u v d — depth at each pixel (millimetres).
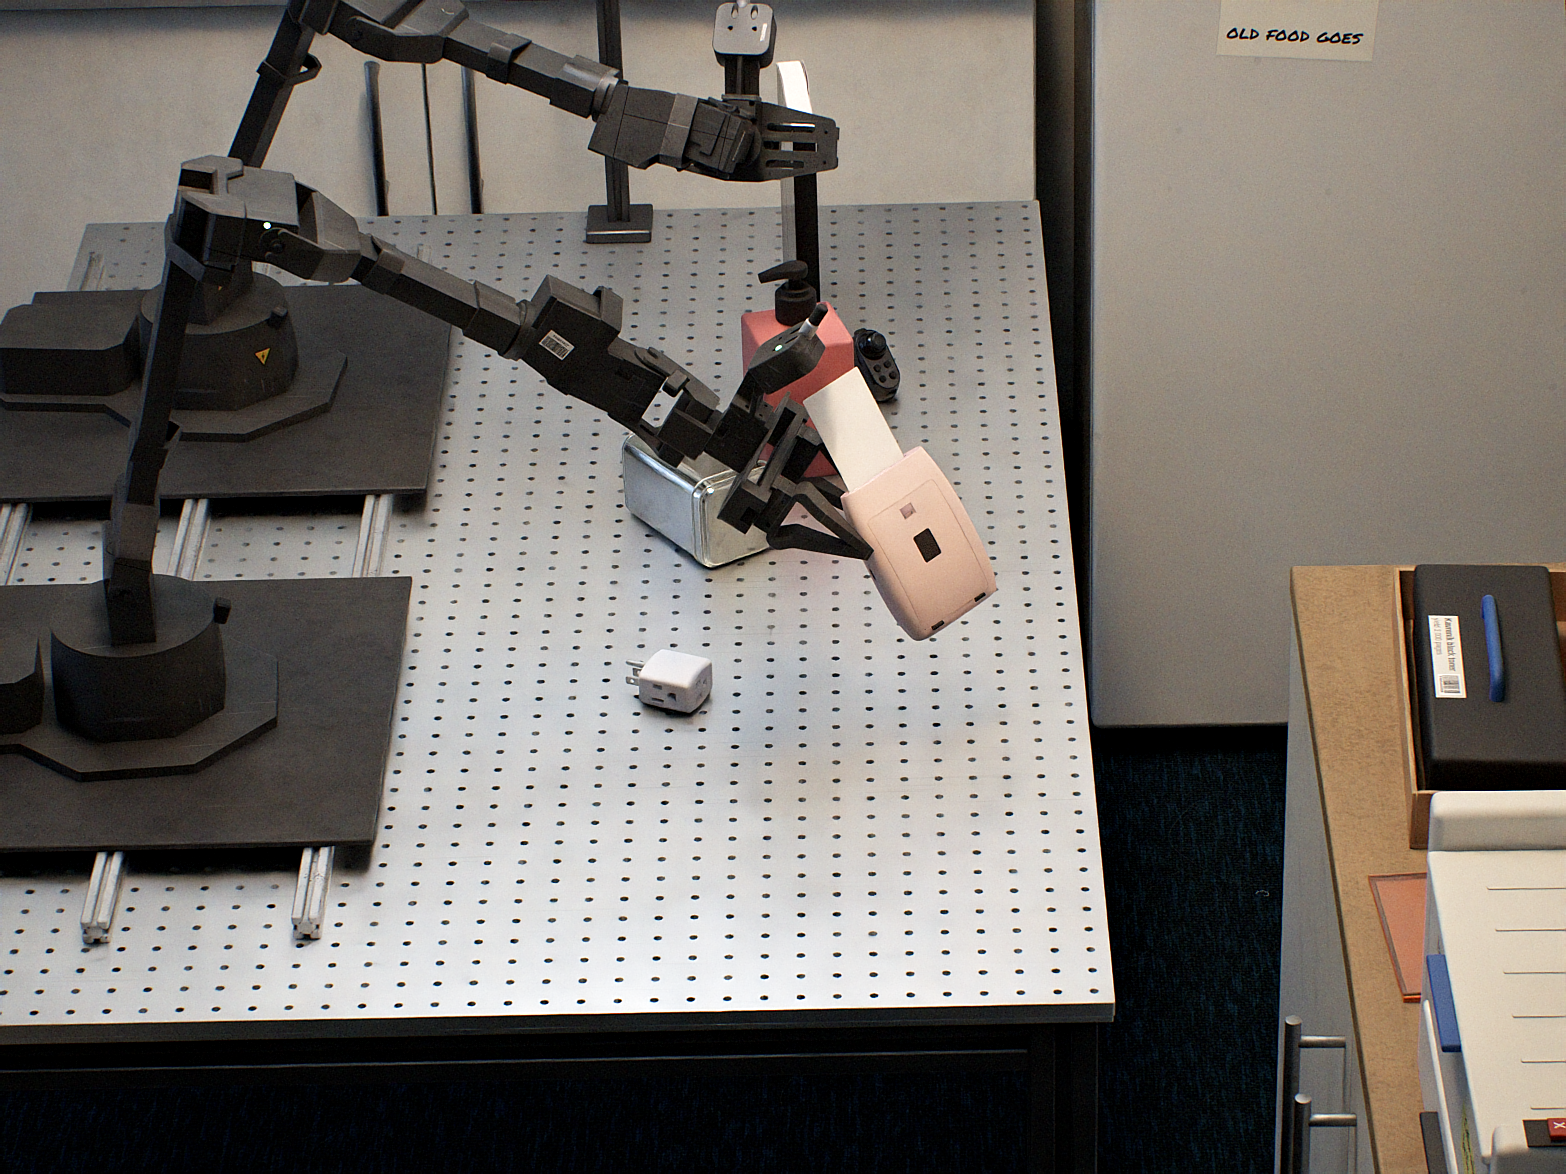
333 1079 3183
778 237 4190
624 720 3466
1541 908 2925
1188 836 4669
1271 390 4560
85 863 3319
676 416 3339
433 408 3858
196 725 3412
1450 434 4581
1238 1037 4366
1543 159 4423
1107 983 3150
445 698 3502
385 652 3513
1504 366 4540
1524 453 4591
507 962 3194
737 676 3519
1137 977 4457
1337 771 3447
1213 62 4378
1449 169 4431
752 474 3640
